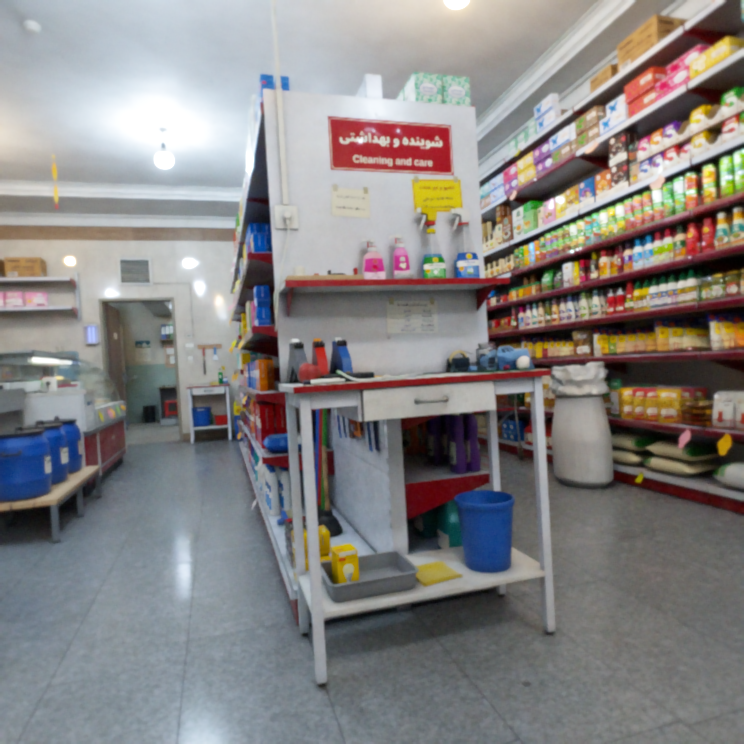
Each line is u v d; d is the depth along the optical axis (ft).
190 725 4.746
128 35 12.527
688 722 4.416
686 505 10.452
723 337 9.905
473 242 7.008
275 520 9.451
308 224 6.404
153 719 4.860
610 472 12.141
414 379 5.396
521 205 17.361
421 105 6.812
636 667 5.223
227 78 14.598
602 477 12.051
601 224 12.707
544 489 5.889
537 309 16.070
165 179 21.783
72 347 24.096
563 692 4.902
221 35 12.729
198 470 17.452
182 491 14.407
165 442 25.463
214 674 5.530
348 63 14.218
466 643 5.847
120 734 4.681
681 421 10.902
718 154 9.719
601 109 12.588
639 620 6.125
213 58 13.636
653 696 4.773
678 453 11.037
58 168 20.033
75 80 14.263
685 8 11.620
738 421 9.621
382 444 6.858
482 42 13.627
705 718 4.452
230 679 5.423
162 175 21.333
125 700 5.173
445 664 5.465
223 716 4.844
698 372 11.682
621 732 4.345
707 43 10.344
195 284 25.568
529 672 5.243
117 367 26.562
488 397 5.659
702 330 10.842
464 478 7.046
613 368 13.613
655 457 11.762
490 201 17.602
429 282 6.119
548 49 14.092
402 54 13.949
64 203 22.609
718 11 9.645
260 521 11.082
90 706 5.110
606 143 12.601
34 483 10.573
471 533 5.967
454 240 6.933
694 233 10.345
